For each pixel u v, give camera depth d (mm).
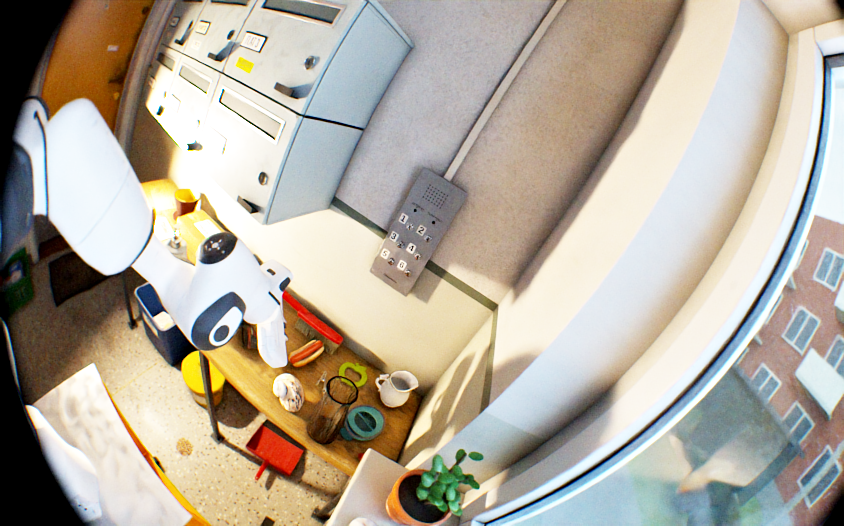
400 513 311
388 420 695
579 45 505
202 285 289
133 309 862
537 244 653
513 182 626
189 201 726
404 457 573
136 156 910
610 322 313
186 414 761
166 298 279
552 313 384
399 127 637
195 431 736
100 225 103
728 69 191
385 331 798
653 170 303
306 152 495
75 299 489
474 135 600
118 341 667
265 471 832
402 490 351
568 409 358
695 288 279
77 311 476
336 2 345
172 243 493
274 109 419
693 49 283
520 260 670
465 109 599
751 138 208
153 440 525
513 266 677
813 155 121
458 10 529
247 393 508
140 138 867
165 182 806
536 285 525
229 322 324
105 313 669
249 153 452
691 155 241
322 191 643
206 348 295
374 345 821
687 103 267
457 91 591
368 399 721
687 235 266
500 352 485
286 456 962
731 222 246
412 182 668
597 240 375
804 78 103
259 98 418
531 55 536
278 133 429
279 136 431
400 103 620
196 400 824
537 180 614
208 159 478
